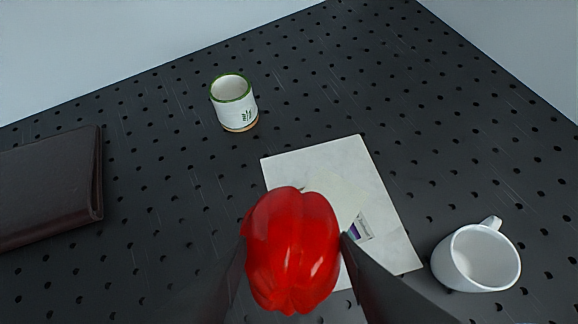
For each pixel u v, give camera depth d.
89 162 0.579
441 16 0.729
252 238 0.206
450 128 0.579
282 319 0.443
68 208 0.520
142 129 0.644
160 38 0.686
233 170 0.575
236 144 0.604
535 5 0.536
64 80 0.663
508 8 0.580
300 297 0.192
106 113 0.676
